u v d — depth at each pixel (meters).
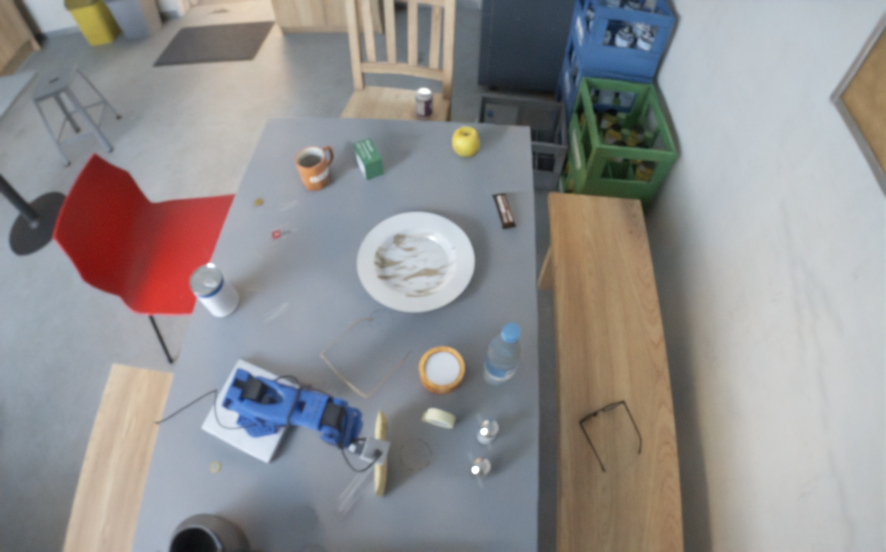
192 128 2.427
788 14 0.925
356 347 0.996
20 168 2.313
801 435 0.850
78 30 3.143
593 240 1.498
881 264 0.675
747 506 0.997
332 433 0.648
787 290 0.967
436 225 1.139
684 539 1.279
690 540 1.241
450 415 0.875
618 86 1.759
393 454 0.880
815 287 0.866
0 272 1.918
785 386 0.936
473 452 0.883
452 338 1.010
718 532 1.101
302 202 1.202
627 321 1.348
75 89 2.706
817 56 0.838
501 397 0.942
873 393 0.662
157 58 2.832
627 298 1.388
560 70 2.373
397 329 1.020
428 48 2.791
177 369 0.957
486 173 1.257
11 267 1.936
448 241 1.119
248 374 0.687
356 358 0.983
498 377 0.896
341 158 1.284
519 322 1.031
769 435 0.967
